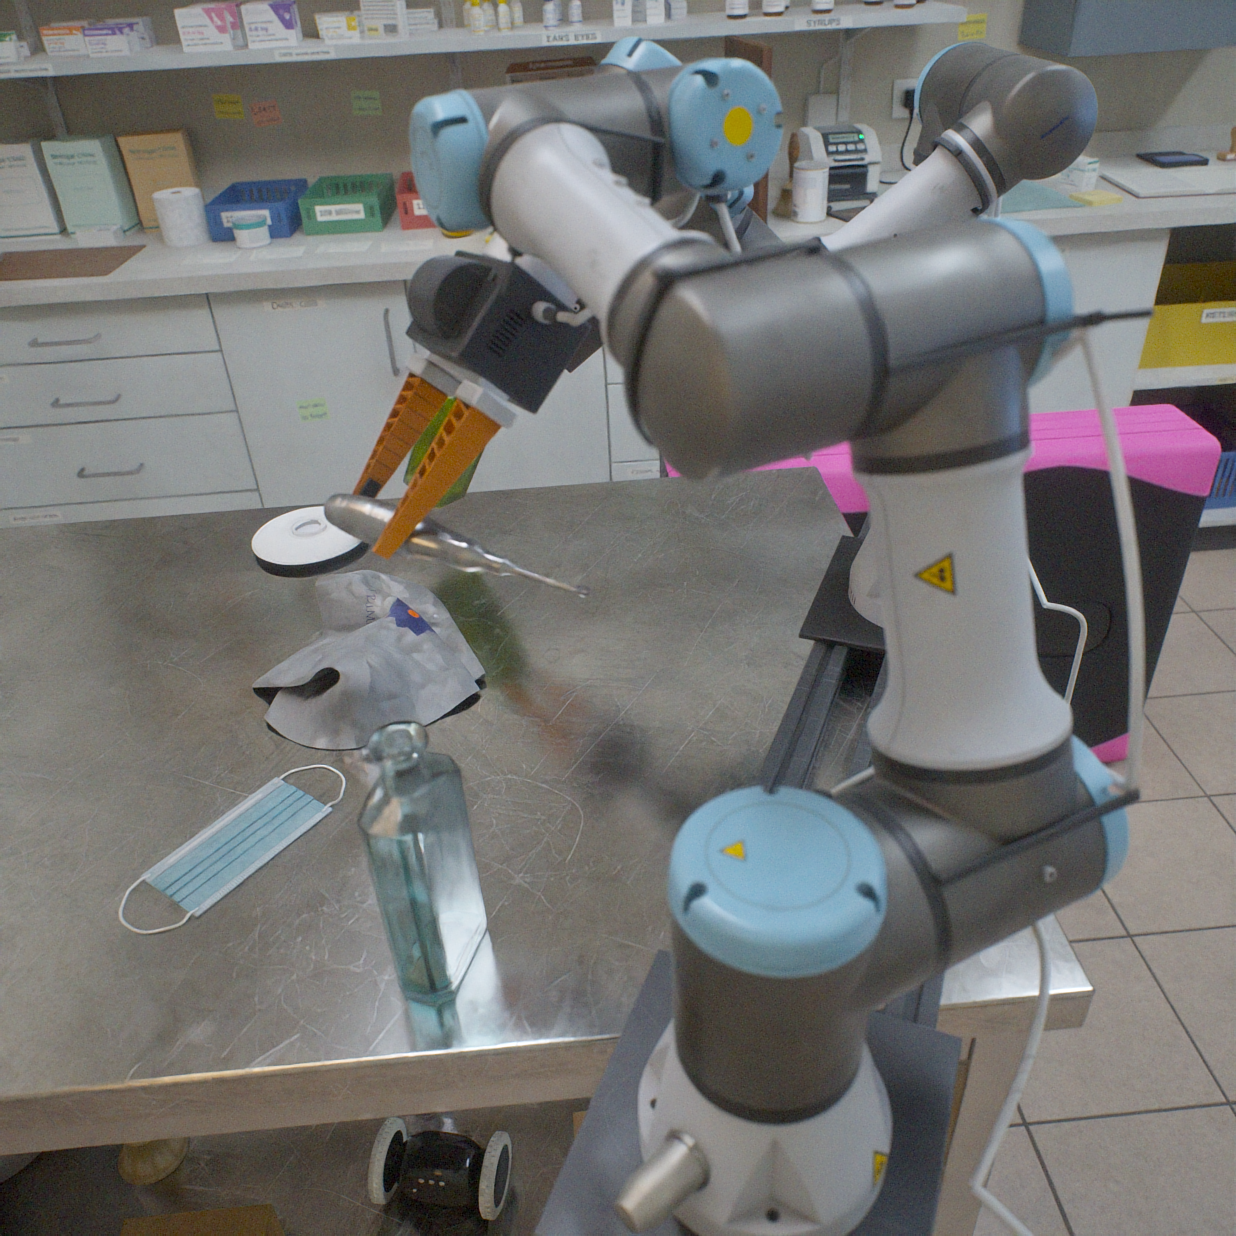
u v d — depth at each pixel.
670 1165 0.483
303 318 2.176
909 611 0.454
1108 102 2.533
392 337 2.212
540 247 0.476
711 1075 0.466
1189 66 2.502
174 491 2.369
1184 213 2.169
